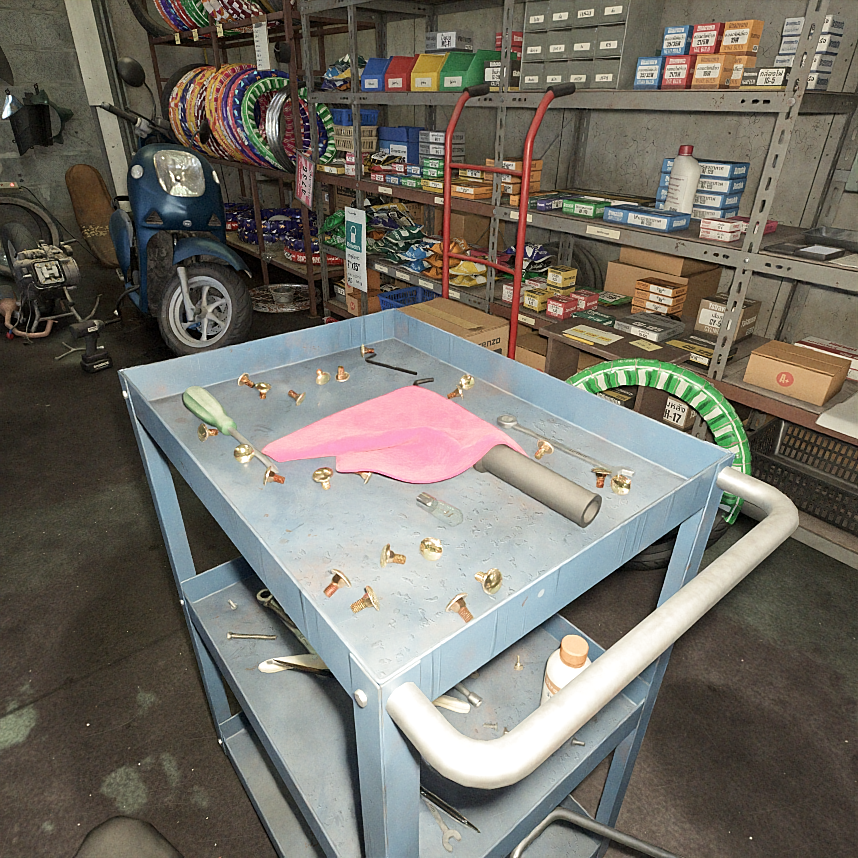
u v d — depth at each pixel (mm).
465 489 557
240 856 964
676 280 2273
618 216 1747
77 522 1717
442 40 2439
